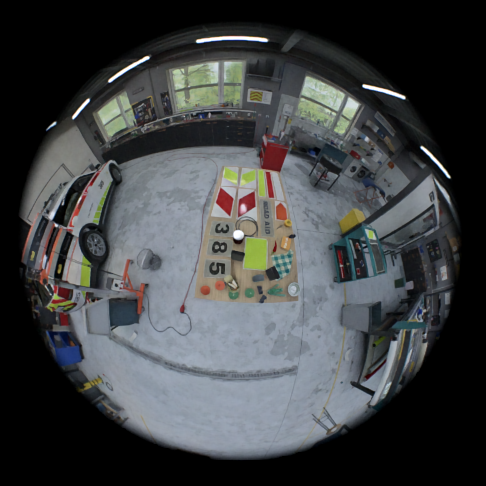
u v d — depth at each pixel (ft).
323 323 4.158
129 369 2.148
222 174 3.731
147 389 1.771
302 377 2.859
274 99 5.945
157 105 5.507
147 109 5.403
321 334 3.909
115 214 6.076
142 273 4.699
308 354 3.482
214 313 4.336
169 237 5.613
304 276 5.184
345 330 3.841
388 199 8.793
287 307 4.561
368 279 5.106
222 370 3.170
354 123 5.217
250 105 6.890
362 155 8.272
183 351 3.418
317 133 8.406
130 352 2.741
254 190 3.421
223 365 3.298
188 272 4.978
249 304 4.585
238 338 3.927
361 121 4.426
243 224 2.918
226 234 2.744
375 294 4.606
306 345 3.717
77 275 2.053
